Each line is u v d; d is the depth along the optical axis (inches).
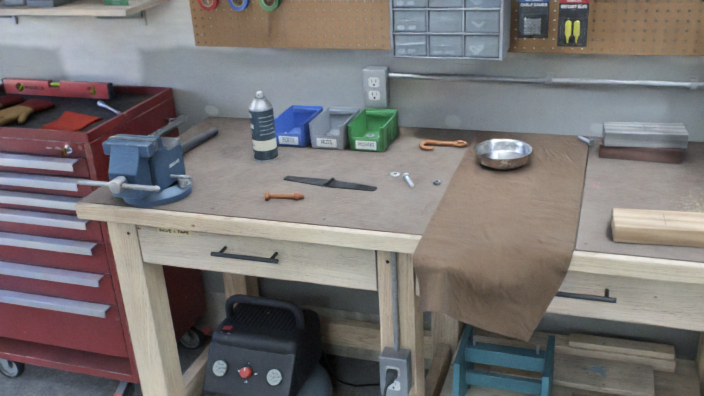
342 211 70.37
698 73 78.66
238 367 88.42
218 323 114.41
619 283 63.36
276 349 87.36
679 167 75.18
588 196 70.24
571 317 94.96
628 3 77.16
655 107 81.42
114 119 87.83
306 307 107.74
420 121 90.73
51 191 88.63
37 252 93.52
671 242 60.68
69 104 97.69
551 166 77.24
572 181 73.45
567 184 72.86
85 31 100.77
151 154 70.93
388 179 76.70
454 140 85.97
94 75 103.21
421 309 60.73
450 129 89.46
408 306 71.06
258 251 74.13
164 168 74.49
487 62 85.25
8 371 109.08
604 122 79.65
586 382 86.49
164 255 78.25
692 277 58.25
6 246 94.86
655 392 85.31
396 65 88.83
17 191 90.43
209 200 74.49
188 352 112.35
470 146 83.82
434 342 97.81
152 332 83.33
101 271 91.33
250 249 74.35
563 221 65.74
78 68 103.59
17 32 104.41
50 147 85.93
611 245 61.44
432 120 90.19
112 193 72.32
